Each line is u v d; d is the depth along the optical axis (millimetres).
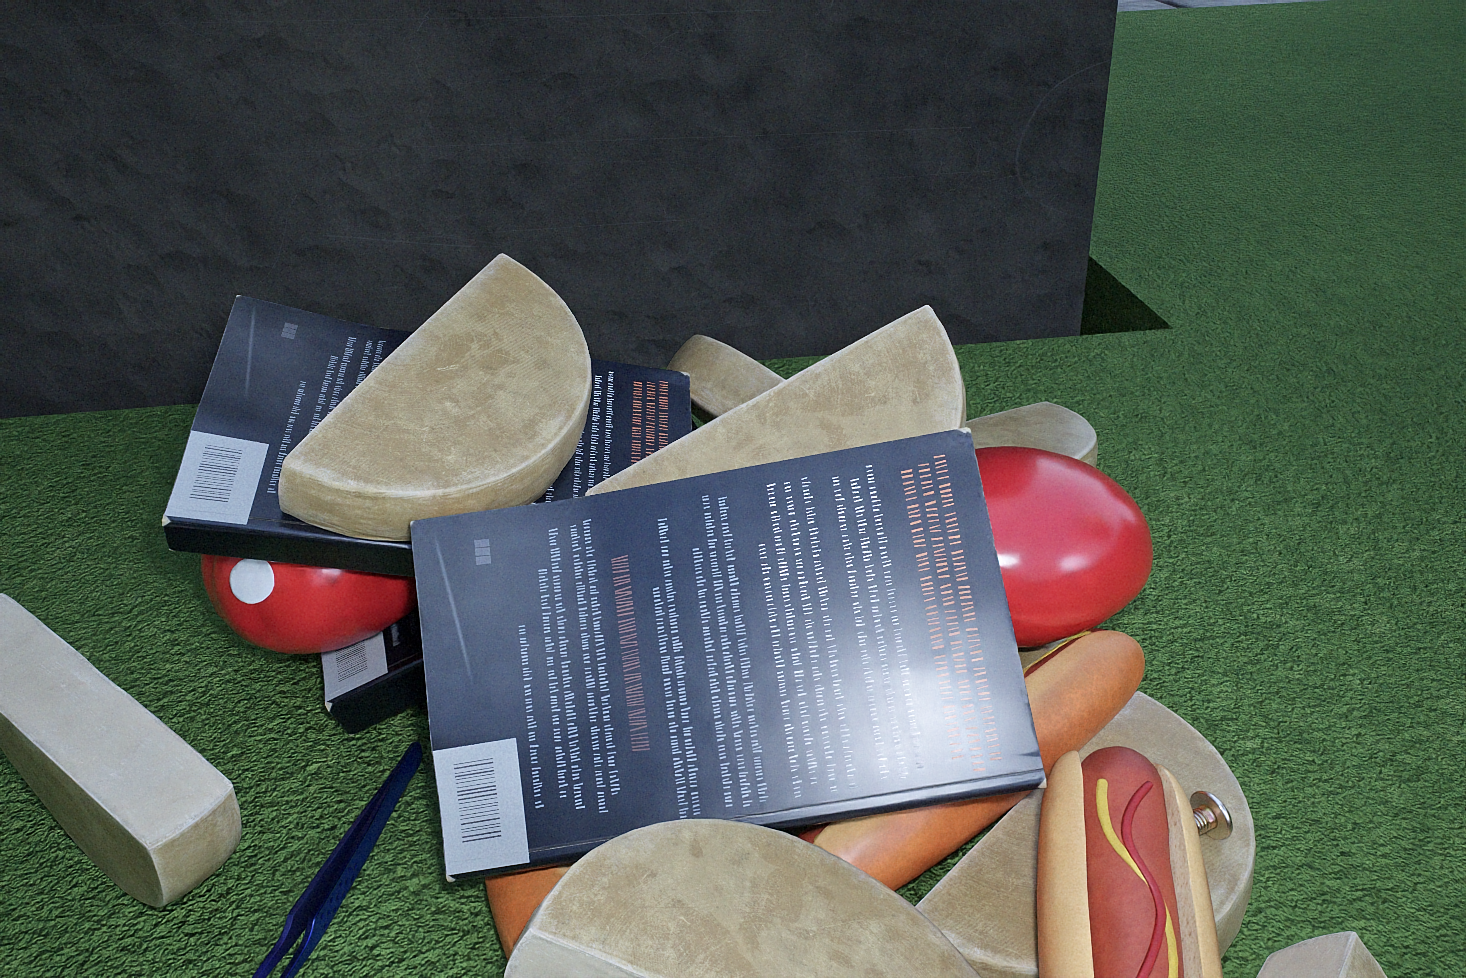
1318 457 645
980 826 382
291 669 513
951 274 814
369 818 421
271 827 433
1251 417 688
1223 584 546
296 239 751
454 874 363
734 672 368
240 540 407
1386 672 489
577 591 380
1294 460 643
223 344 450
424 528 386
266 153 725
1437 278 868
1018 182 789
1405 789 432
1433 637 508
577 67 722
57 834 433
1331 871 401
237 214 740
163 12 681
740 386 498
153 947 389
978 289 822
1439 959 370
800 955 318
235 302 464
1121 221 1003
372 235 756
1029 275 821
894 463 378
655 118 742
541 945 297
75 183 720
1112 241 960
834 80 744
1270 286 864
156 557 593
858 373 418
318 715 486
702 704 367
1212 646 507
